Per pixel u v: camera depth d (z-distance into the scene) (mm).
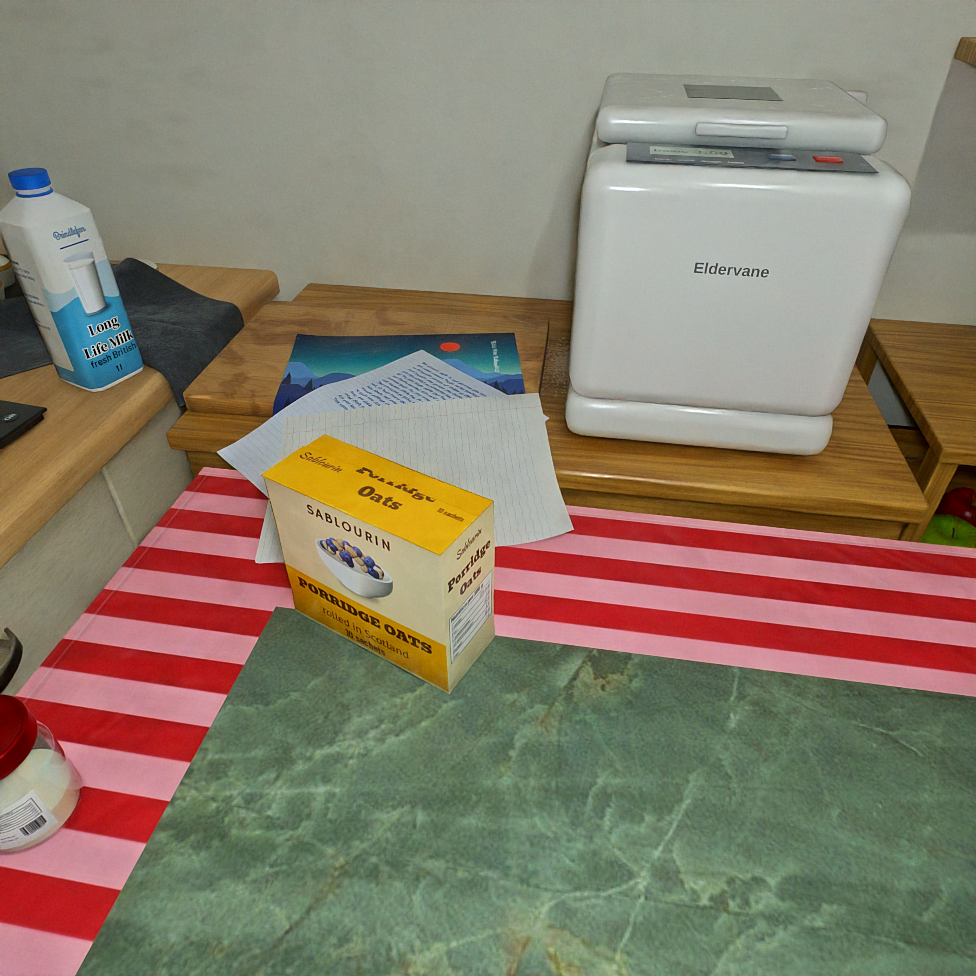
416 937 373
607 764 453
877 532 712
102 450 739
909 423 1085
